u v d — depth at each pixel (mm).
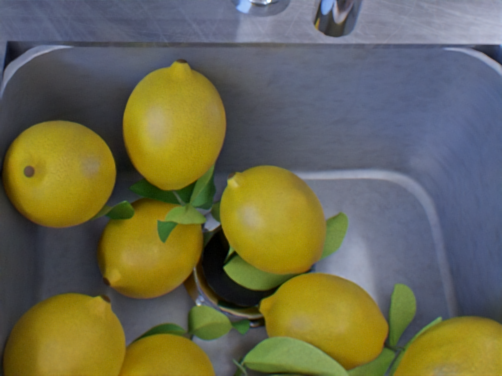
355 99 464
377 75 448
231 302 455
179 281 432
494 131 427
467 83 441
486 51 433
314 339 388
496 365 344
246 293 459
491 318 402
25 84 432
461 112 454
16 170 381
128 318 448
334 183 514
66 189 376
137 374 363
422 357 366
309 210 417
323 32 279
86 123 480
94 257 477
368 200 504
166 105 404
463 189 460
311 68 443
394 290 437
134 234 425
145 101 411
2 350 369
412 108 471
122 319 448
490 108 431
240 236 418
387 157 510
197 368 373
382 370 414
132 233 426
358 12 272
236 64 441
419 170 504
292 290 409
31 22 436
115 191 510
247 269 446
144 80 424
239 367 397
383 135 492
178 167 410
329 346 386
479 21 440
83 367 342
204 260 475
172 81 412
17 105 431
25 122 446
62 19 438
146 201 449
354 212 498
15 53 435
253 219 412
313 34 432
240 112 473
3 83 411
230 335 441
